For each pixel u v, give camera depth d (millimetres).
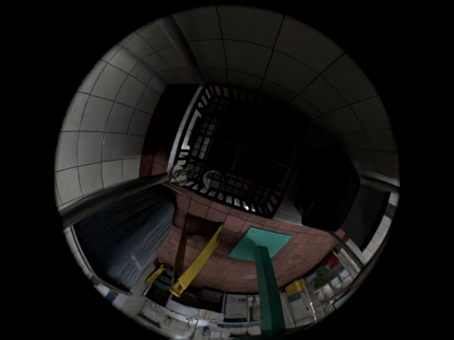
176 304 463
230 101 284
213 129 362
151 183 298
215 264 860
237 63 194
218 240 748
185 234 619
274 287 300
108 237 121
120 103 185
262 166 323
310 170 357
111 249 98
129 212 299
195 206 703
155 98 383
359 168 254
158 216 415
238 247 742
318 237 690
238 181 394
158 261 1059
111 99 120
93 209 63
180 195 697
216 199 315
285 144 349
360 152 173
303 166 368
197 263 390
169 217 531
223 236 742
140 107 321
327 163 248
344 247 188
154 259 904
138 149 460
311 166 357
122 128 276
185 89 462
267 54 114
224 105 337
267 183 385
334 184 357
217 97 331
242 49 120
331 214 386
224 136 376
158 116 501
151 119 456
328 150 252
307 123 233
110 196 124
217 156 382
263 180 397
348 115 116
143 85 240
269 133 320
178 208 724
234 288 1072
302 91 200
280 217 425
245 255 764
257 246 726
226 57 171
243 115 352
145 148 522
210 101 333
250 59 159
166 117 587
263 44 79
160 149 641
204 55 165
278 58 114
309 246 723
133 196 407
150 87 292
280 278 920
